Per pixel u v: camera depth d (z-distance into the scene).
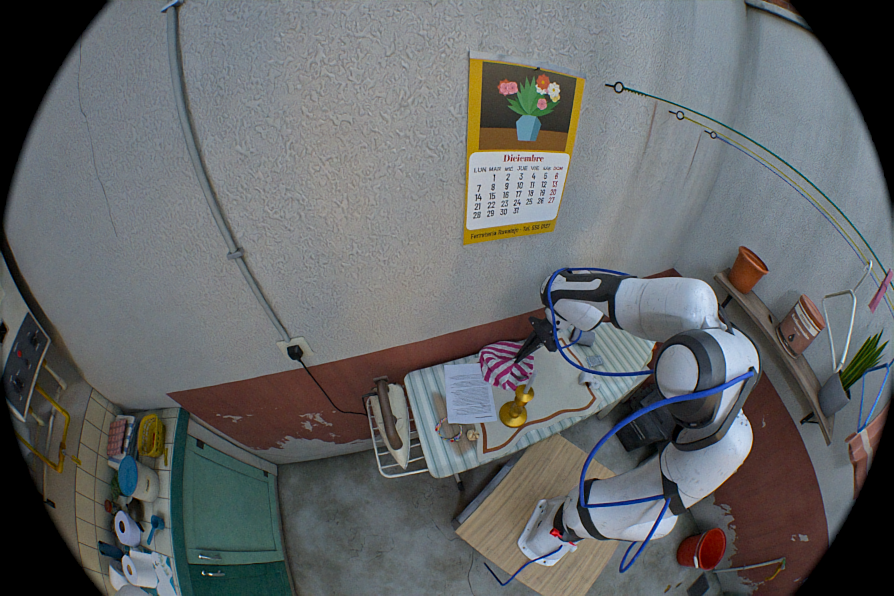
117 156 0.171
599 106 0.433
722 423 0.179
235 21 0.155
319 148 0.361
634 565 0.778
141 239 0.294
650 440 1.113
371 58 0.287
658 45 0.316
